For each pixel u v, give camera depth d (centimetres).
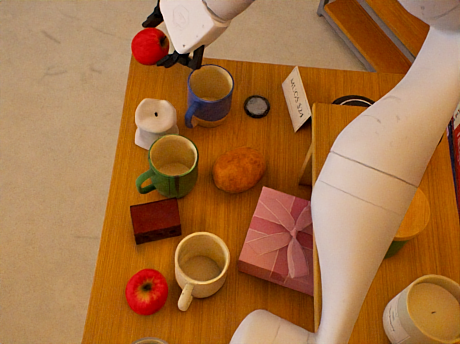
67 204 178.9
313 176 84.7
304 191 103.9
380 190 54.5
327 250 56.8
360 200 54.7
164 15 98.9
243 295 94.5
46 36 207.2
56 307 164.7
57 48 205.3
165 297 89.4
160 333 90.8
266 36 215.1
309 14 221.4
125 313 91.8
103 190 181.9
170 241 97.8
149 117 100.7
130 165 103.7
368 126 55.9
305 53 212.8
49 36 207.3
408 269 78.5
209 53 209.5
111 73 202.3
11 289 166.2
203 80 106.9
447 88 56.1
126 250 96.5
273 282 95.7
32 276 168.2
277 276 91.6
